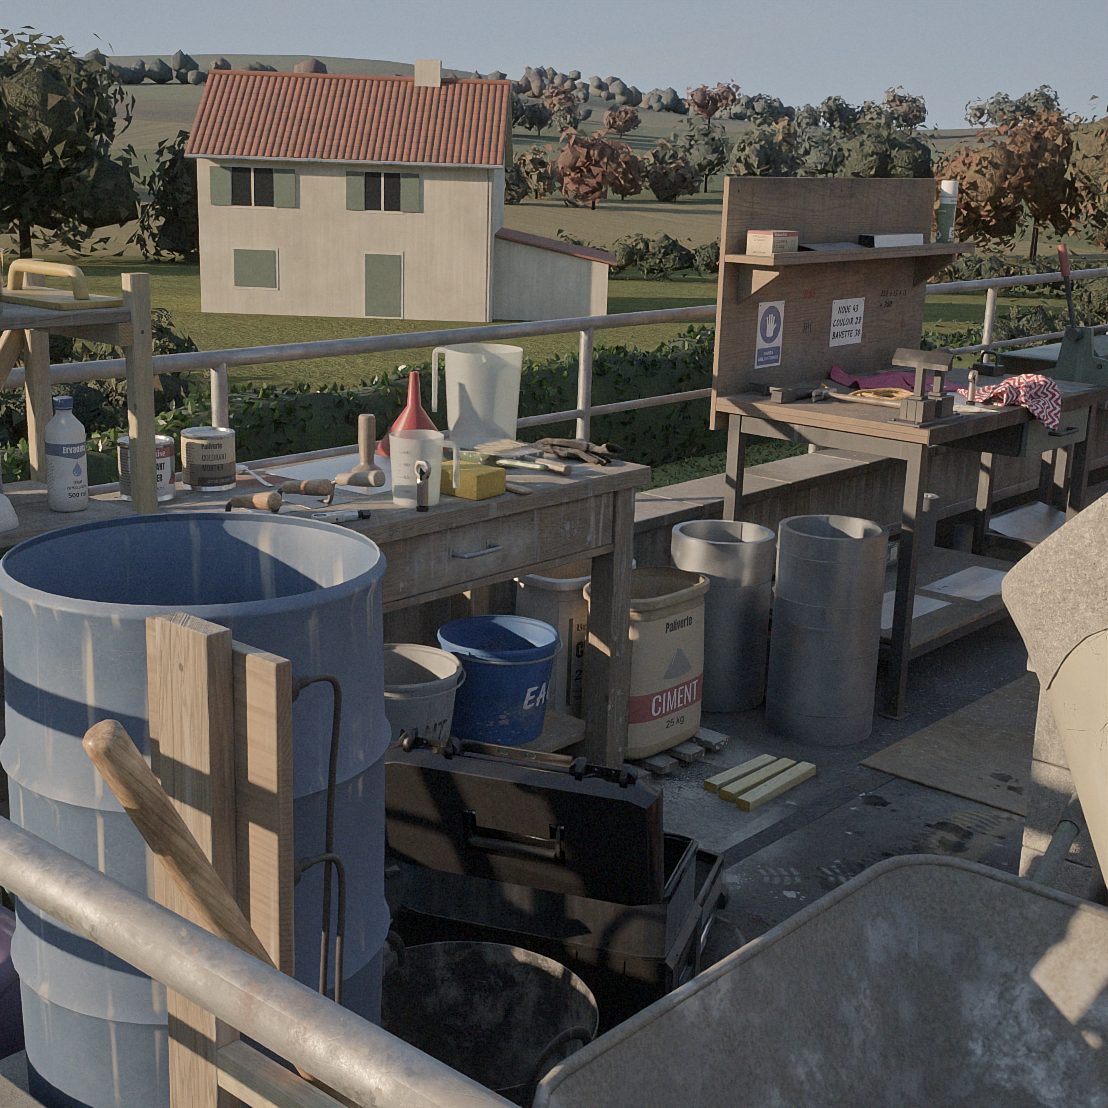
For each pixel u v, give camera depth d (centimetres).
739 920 324.4
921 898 211.7
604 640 362.1
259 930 147.4
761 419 456.9
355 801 178.2
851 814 378.4
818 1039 191.2
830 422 437.6
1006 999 203.5
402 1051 85.5
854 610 412.7
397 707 328.7
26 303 268.2
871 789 393.1
